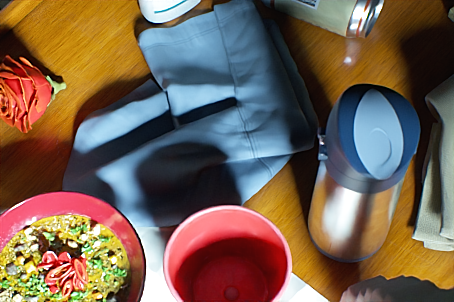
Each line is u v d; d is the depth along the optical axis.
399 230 0.869
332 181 0.719
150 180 0.893
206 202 0.871
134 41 0.977
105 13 0.994
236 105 0.924
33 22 0.997
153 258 0.877
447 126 0.832
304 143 0.878
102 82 0.960
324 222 0.794
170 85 0.910
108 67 0.967
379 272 0.854
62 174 0.922
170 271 0.777
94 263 0.845
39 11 1.002
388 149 0.643
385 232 0.815
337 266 0.860
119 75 0.962
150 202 0.890
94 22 0.991
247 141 0.879
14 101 0.905
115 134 0.919
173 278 0.782
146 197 0.893
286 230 0.878
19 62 0.979
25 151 0.936
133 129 0.920
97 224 0.857
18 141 0.941
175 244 0.786
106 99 0.952
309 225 0.851
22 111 0.898
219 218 0.800
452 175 0.829
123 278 0.838
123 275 0.838
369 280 0.755
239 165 0.894
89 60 0.972
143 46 0.959
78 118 0.946
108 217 0.853
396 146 0.645
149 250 0.881
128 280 0.837
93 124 0.921
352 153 0.638
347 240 0.800
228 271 0.857
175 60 0.953
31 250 0.856
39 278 0.844
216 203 0.868
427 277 0.849
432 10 0.961
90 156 0.923
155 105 0.920
